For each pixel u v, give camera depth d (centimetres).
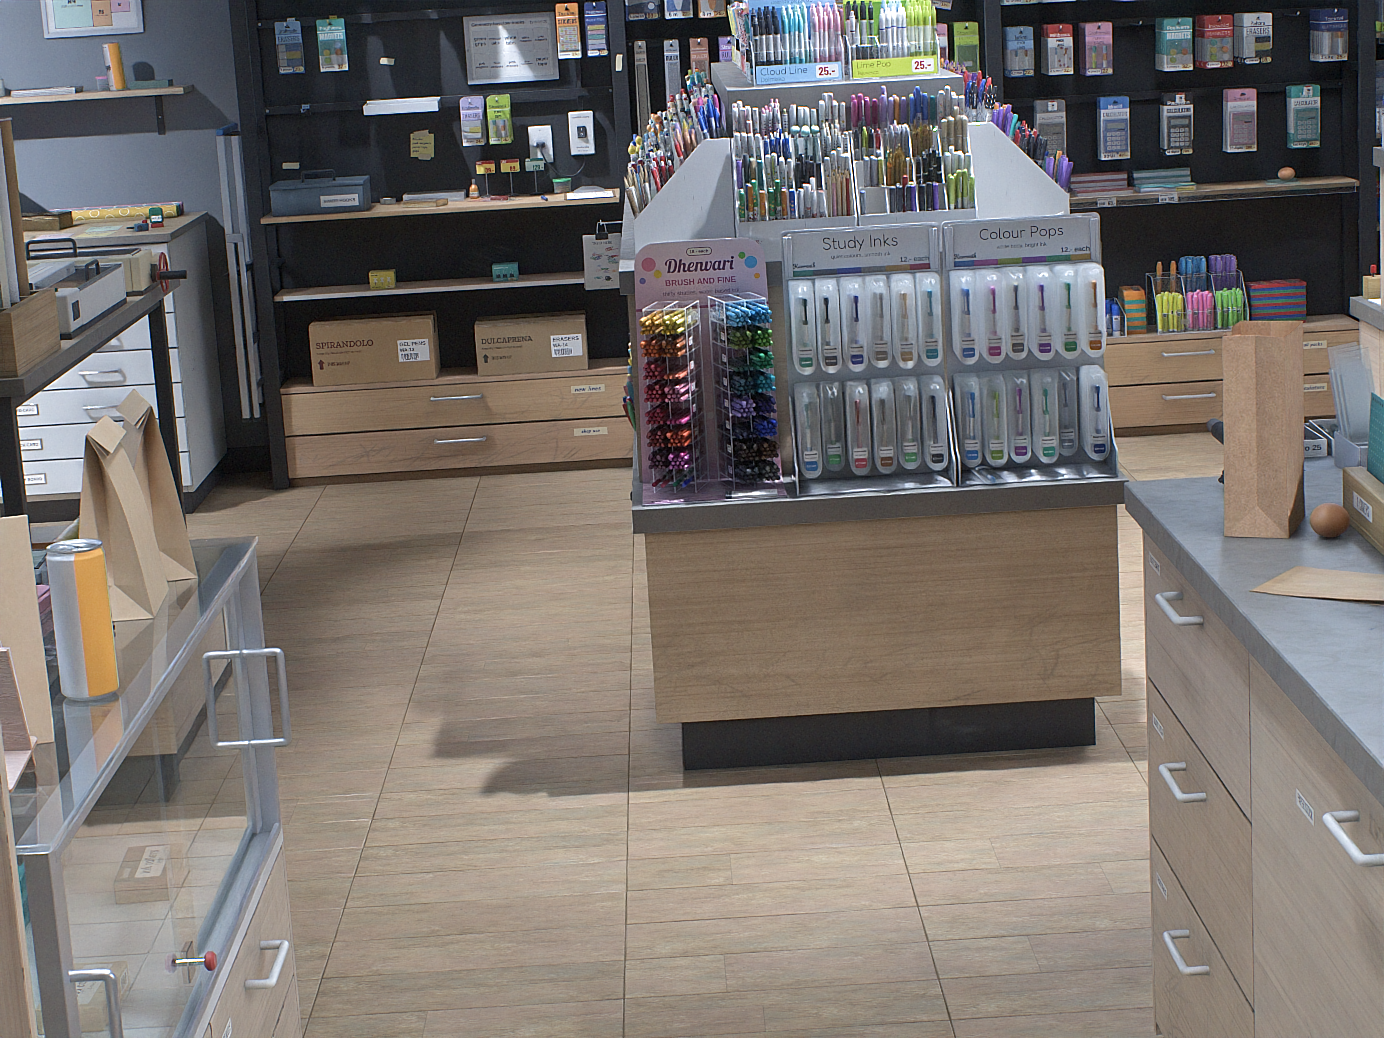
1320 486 354.4
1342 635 280.4
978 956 437.3
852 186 542.9
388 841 513.0
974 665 540.3
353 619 691.4
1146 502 350.9
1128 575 688.4
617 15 841.8
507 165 869.5
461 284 863.2
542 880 486.0
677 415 540.3
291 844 514.6
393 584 727.7
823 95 554.9
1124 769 529.9
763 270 545.3
